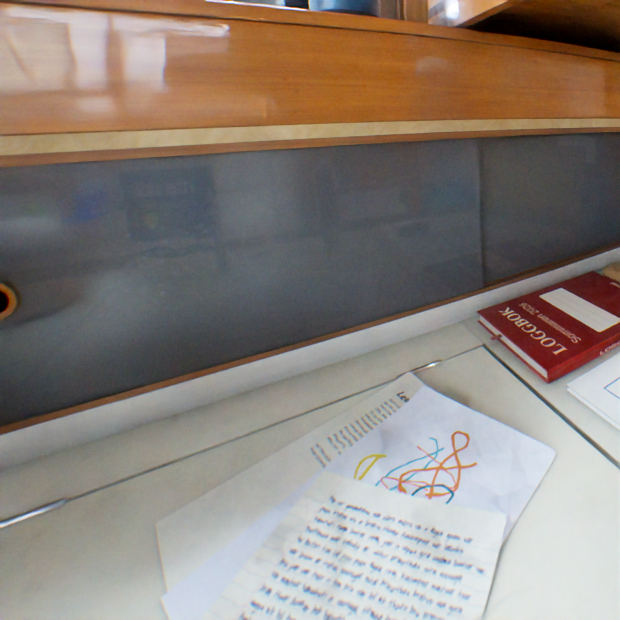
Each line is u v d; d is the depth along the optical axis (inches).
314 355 14.36
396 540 7.98
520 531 8.32
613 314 17.92
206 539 7.66
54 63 8.86
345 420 11.74
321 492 9.08
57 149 9.12
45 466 9.07
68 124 9.21
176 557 7.21
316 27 13.07
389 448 10.69
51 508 7.93
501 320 17.56
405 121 15.71
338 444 10.74
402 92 15.46
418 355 15.66
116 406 10.45
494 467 10.13
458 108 17.18
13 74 8.38
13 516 7.55
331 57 13.54
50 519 7.70
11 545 7.03
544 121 20.45
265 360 13.22
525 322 17.36
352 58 14.02
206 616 6.21
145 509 8.23
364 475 9.72
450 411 12.28
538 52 19.61
